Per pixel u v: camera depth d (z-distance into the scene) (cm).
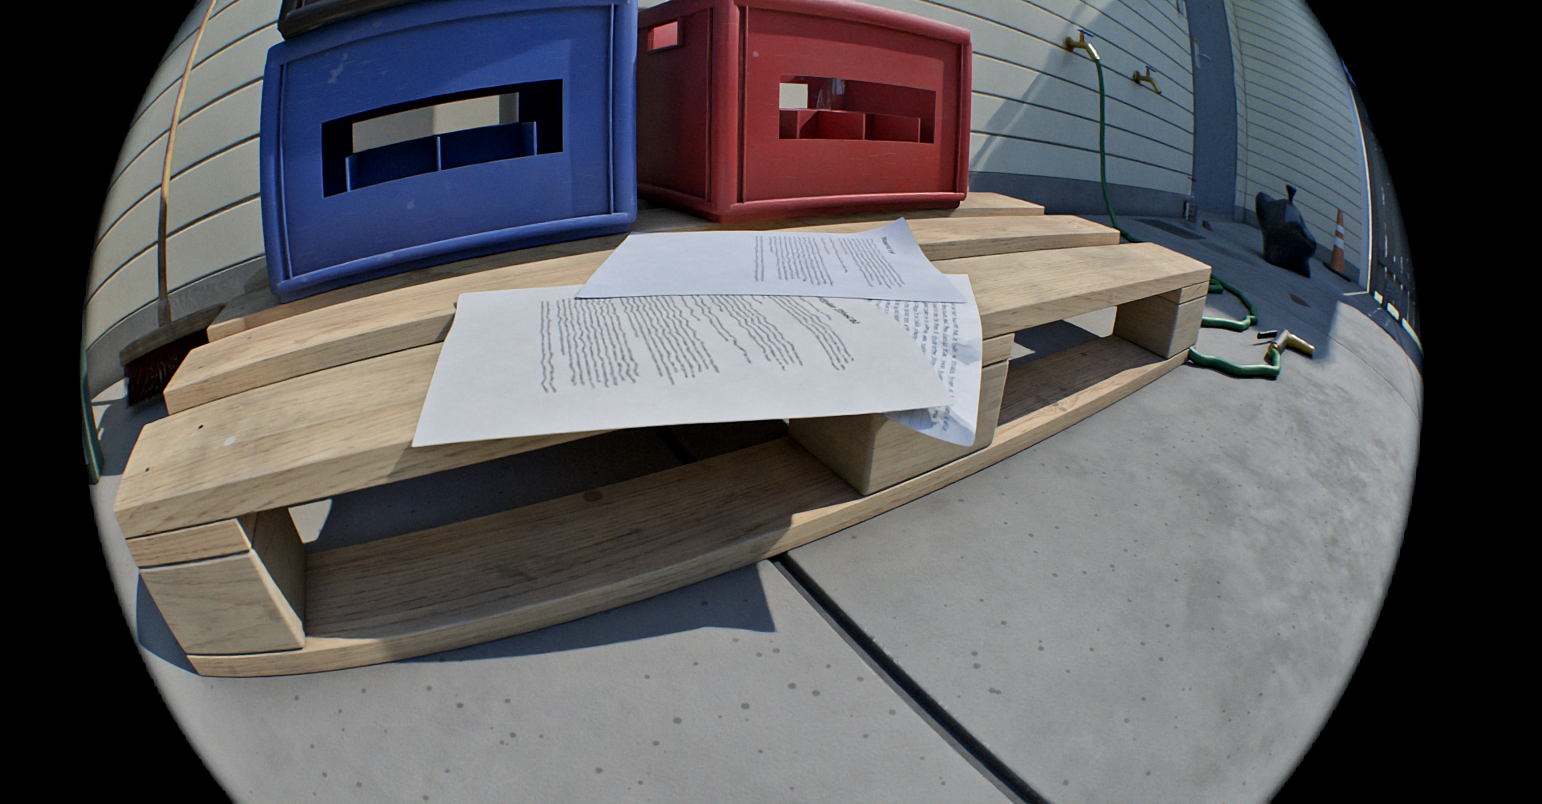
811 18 60.3
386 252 49.9
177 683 17.0
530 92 75.1
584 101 54.2
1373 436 48.2
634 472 49.4
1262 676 23.4
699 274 48.1
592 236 60.5
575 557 36.7
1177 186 235.4
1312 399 61.1
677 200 71.4
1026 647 31.9
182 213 65.4
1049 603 35.1
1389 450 43.0
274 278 43.4
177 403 29.2
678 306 41.1
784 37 59.7
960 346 38.1
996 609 35.2
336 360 37.4
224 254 75.9
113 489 31.7
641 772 25.0
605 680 30.4
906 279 48.1
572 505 41.5
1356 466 42.6
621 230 61.7
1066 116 172.7
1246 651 26.3
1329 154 213.2
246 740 17.8
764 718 28.6
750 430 55.8
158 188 57.7
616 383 30.8
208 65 54.5
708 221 67.4
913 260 54.1
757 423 56.9
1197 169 246.0
